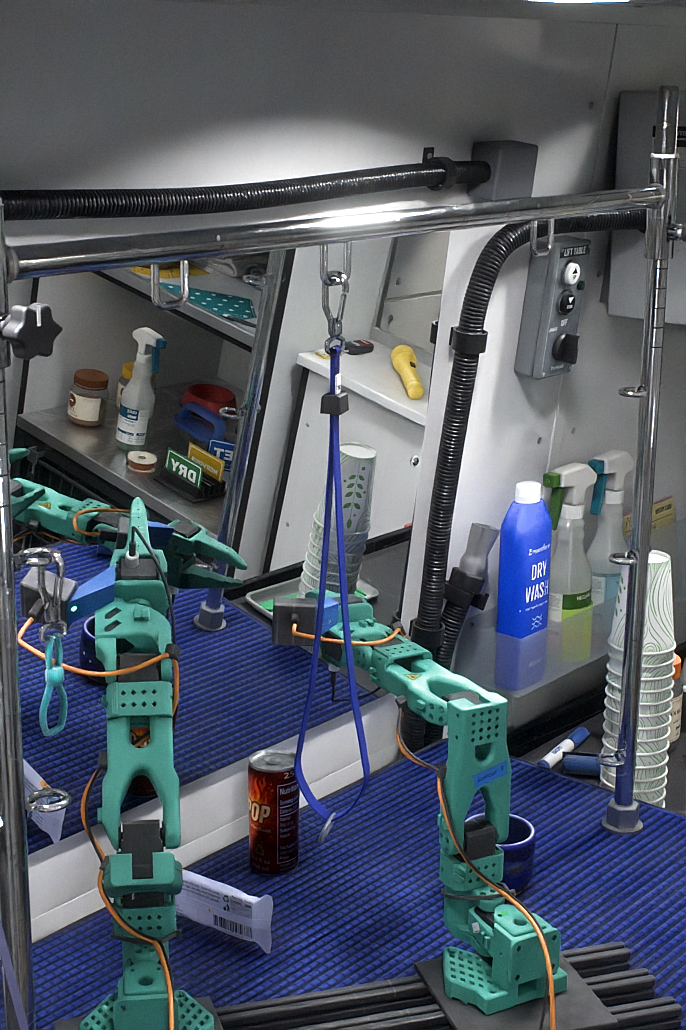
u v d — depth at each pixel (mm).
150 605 1324
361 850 1691
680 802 1961
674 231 1557
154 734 1253
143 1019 1250
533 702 2219
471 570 1917
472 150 1727
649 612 1818
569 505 2042
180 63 1374
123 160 1358
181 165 1411
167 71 1365
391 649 1491
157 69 1356
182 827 1704
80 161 1323
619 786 1730
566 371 1946
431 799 1811
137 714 1249
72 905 1604
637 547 1655
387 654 1475
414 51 1606
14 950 1081
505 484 1995
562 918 1556
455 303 1794
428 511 1881
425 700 1402
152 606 1329
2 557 1007
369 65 1561
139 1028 1251
